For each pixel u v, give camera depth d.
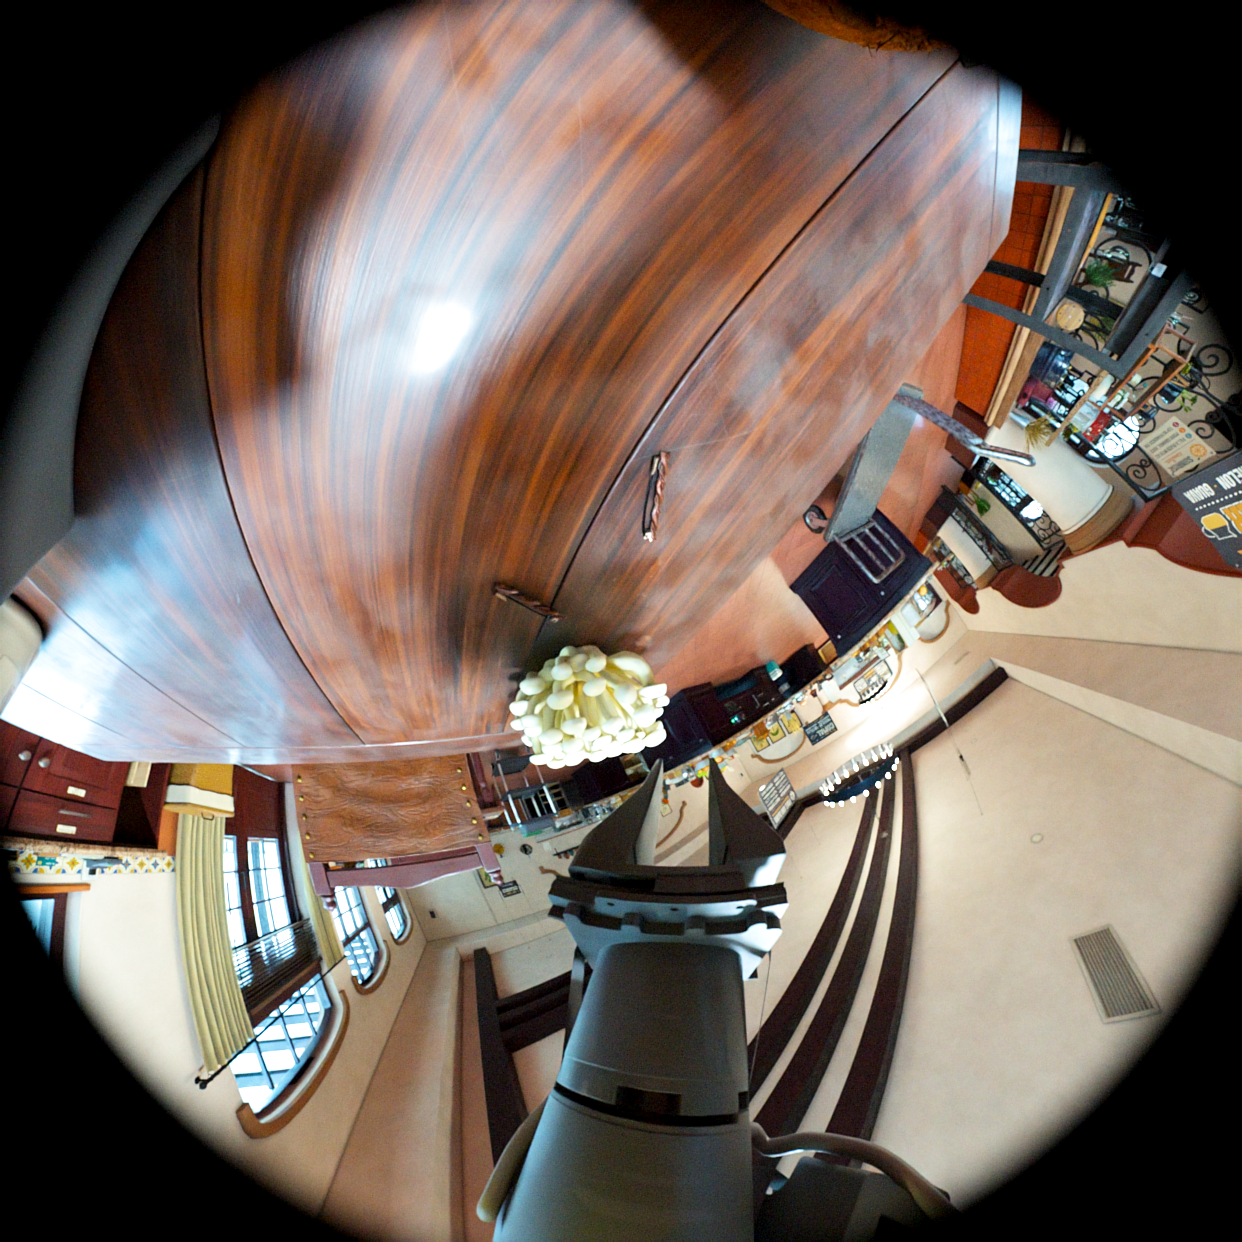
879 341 0.062
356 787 0.314
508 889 3.994
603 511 0.132
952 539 3.060
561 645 0.211
